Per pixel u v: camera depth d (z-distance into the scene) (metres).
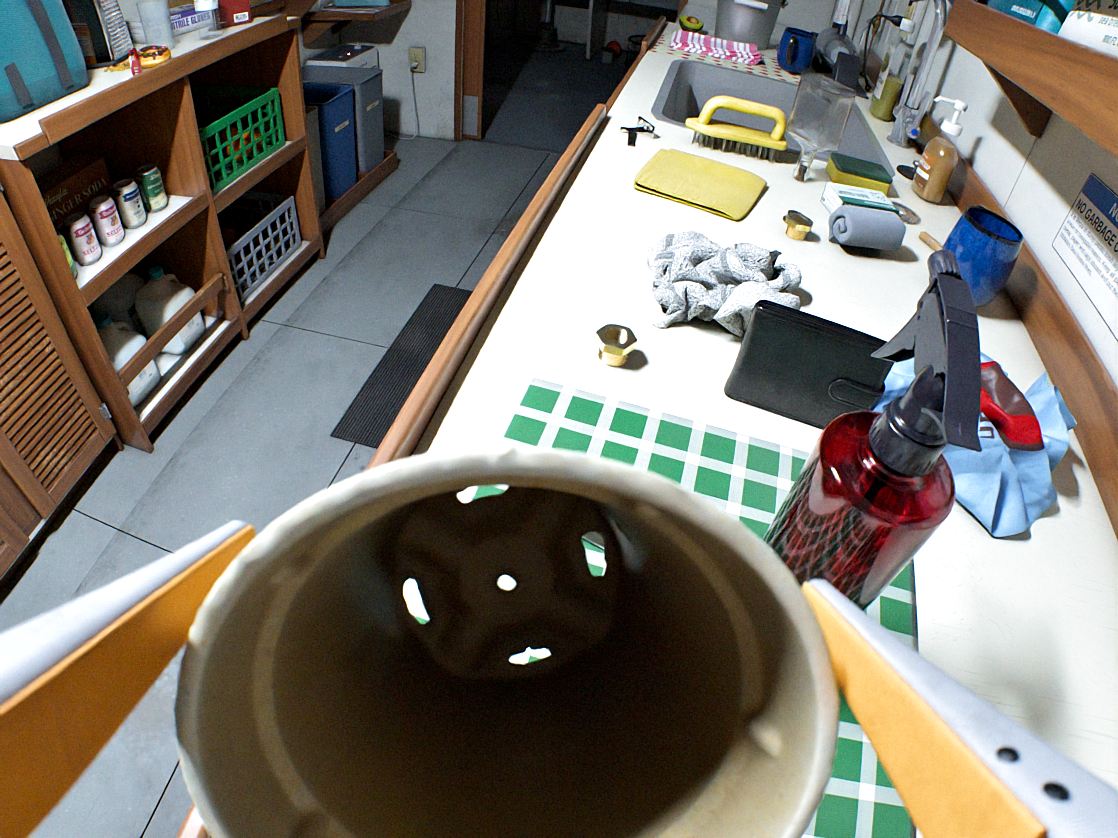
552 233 0.686
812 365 0.471
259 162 1.748
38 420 1.176
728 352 0.568
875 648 0.078
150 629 0.066
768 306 0.465
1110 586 0.414
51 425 1.214
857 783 0.307
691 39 1.478
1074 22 0.452
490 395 0.499
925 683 0.067
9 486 1.125
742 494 0.450
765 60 1.470
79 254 1.224
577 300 0.600
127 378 1.379
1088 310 0.563
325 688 0.111
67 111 0.955
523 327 0.564
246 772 0.083
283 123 1.832
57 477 1.261
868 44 1.633
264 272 1.964
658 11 4.461
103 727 0.055
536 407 0.490
